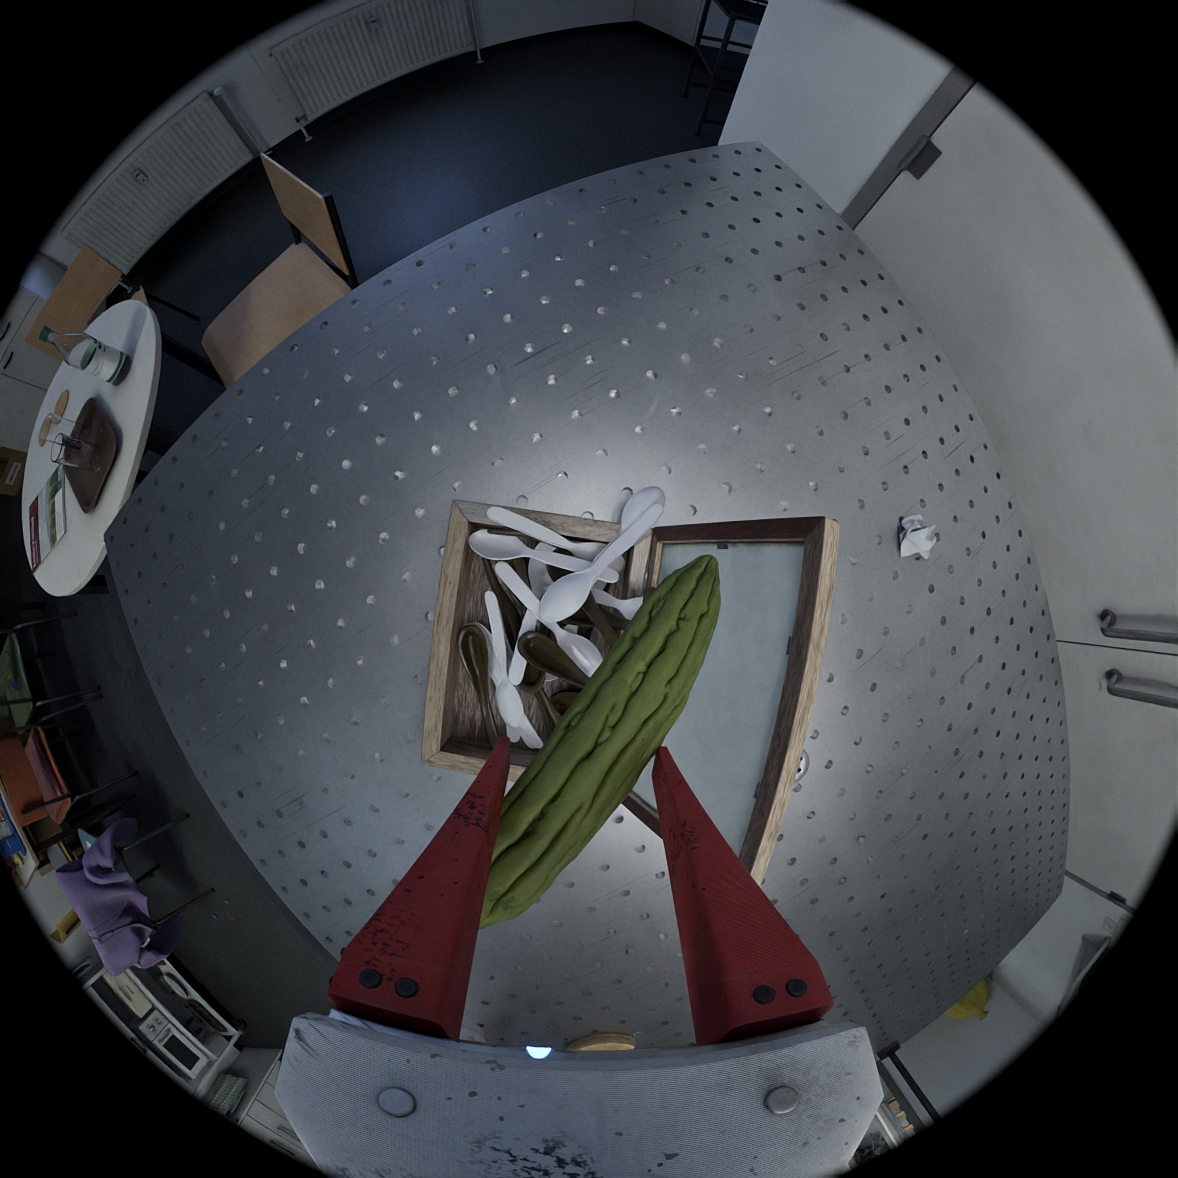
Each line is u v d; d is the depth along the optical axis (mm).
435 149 1335
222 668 472
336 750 473
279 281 894
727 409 482
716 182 480
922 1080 894
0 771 526
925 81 199
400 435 472
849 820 493
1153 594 316
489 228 477
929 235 438
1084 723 556
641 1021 486
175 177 904
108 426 575
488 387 475
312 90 981
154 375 604
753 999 58
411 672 475
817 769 488
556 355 476
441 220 1341
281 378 467
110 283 731
